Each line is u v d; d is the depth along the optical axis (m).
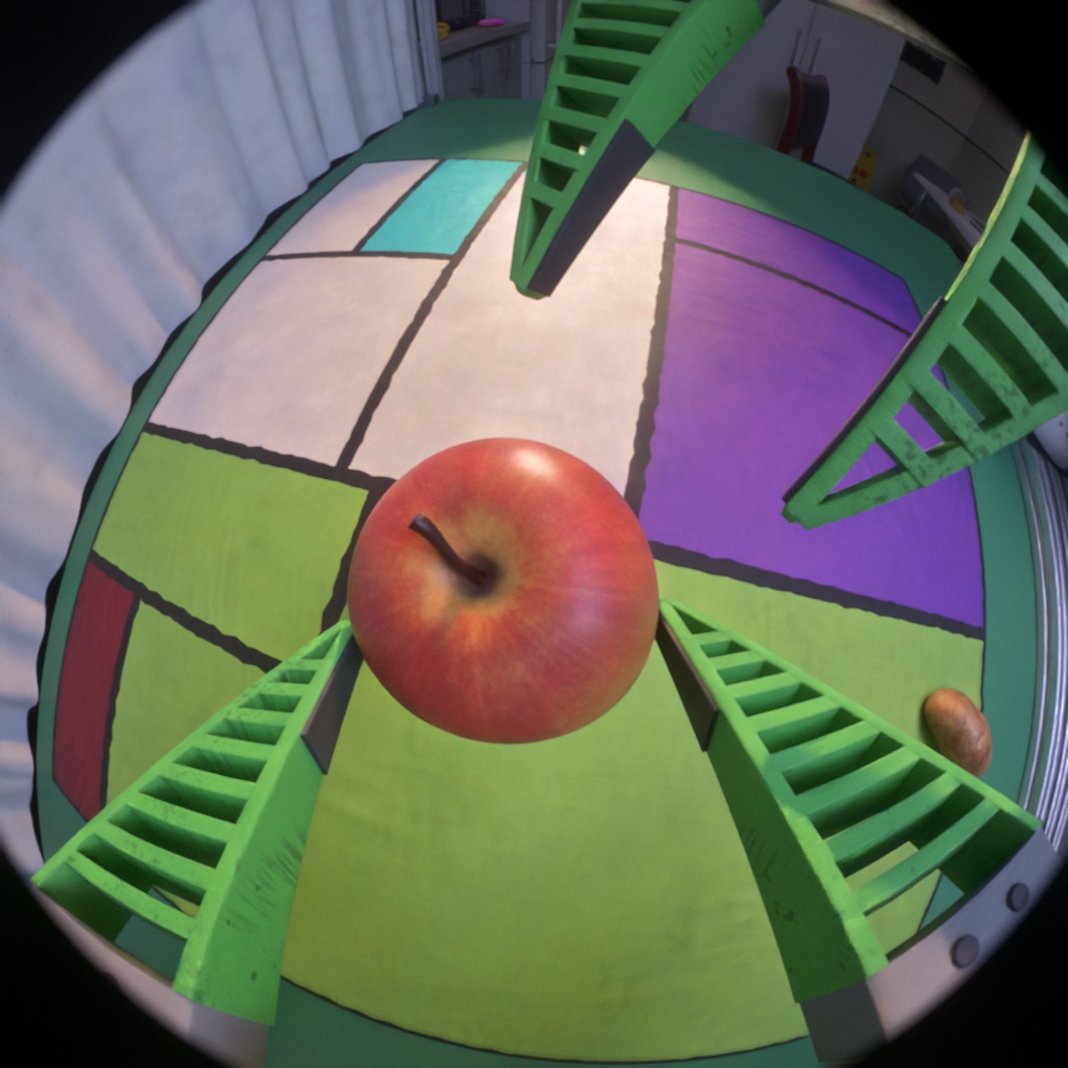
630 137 0.053
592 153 0.055
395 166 0.505
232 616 0.273
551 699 0.067
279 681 0.073
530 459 0.079
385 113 0.563
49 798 0.181
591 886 0.215
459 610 0.071
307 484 0.310
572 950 0.195
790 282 0.408
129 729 0.232
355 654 0.087
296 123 0.402
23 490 0.213
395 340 0.360
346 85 0.422
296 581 0.284
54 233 0.151
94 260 0.223
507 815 0.233
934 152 1.123
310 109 0.402
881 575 0.287
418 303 0.377
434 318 0.369
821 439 0.330
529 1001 0.175
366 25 0.355
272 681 0.072
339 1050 0.133
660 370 0.349
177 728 0.238
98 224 0.205
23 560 0.226
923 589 0.281
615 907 0.208
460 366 0.348
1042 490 0.280
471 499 0.075
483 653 0.067
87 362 0.267
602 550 0.071
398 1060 0.136
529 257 0.069
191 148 0.264
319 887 0.205
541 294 0.074
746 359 0.358
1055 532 0.261
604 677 0.069
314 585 0.283
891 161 1.394
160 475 0.315
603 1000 0.175
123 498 0.307
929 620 0.272
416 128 0.578
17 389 0.184
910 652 0.263
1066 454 0.262
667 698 0.260
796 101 0.883
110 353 0.309
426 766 0.244
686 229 0.434
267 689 0.069
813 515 0.051
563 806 0.236
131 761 0.221
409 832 0.227
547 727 0.071
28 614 0.230
